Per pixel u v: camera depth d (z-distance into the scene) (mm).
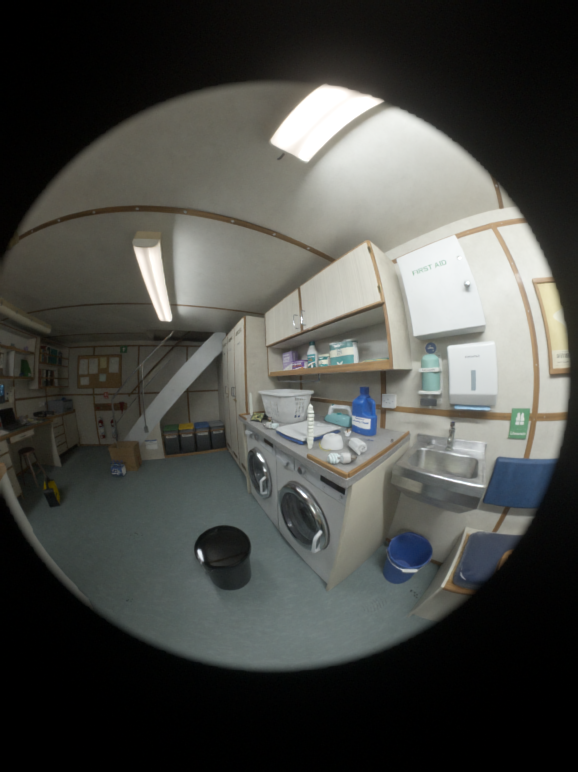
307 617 326
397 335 699
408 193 369
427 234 563
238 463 2068
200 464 2206
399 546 594
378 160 262
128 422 2581
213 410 3434
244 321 1691
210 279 1208
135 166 212
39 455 923
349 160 303
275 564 739
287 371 1460
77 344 2057
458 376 506
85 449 1914
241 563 551
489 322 394
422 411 737
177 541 844
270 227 732
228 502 1427
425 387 654
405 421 827
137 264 831
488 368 377
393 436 792
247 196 522
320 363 1258
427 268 542
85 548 378
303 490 768
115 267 775
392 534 746
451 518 448
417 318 639
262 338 1780
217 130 181
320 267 1107
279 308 1488
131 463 1729
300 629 249
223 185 446
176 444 2428
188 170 332
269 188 485
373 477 574
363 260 706
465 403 486
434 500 407
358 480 518
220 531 770
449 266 443
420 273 581
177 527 993
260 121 164
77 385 2046
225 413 2622
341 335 1253
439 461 552
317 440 879
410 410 802
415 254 575
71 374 1989
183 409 3136
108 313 1401
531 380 204
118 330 1995
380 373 983
